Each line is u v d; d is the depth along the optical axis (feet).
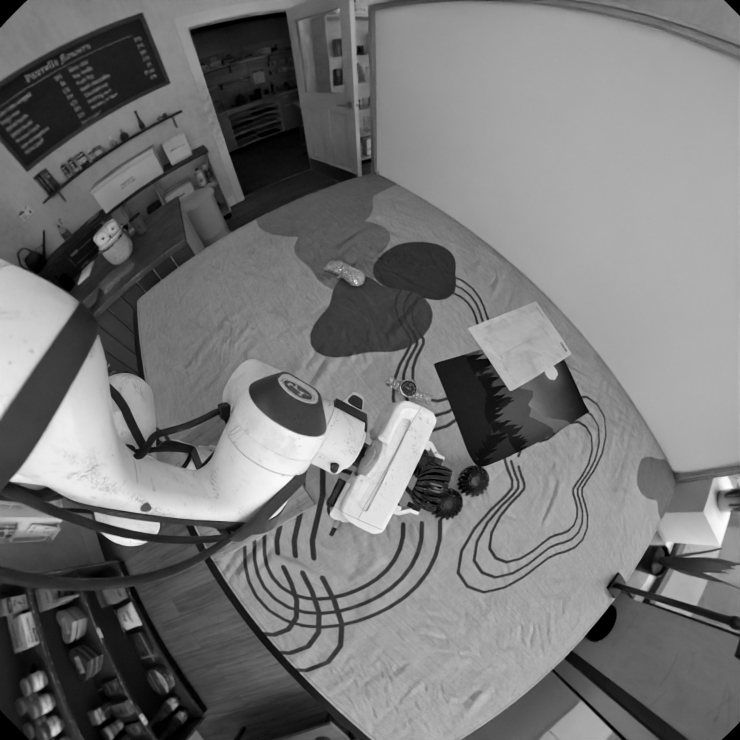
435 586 1.540
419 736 0.831
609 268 1.712
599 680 1.201
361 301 2.549
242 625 3.131
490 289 2.623
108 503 0.353
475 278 2.681
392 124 2.660
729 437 0.993
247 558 1.613
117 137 3.390
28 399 0.165
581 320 2.336
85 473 0.281
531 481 1.846
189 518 0.587
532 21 0.679
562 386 2.172
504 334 2.396
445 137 2.263
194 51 2.817
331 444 1.058
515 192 2.120
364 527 1.110
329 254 2.831
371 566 1.628
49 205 3.098
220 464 0.733
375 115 2.702
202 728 1.679
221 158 6.312
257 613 1.400
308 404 0.810
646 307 1.527
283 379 0.863
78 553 2.664
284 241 2.967
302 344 2.369
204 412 2.110
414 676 1.158
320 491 1.871
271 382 0.800
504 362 2.276
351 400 1.320
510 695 0.963
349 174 7.650
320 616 1.430
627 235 1.371
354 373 2.253
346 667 1.209
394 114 2.490
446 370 2.253
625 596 2.118
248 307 2.560
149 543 3.649
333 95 5.093
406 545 1.695
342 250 2.854
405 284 2.633
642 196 1.060
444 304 2.532
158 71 2.719
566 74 0.857
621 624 1.736
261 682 2.525
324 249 2.870
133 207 5.397
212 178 6.308
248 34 6.124
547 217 2.002
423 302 2.541
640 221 1.194
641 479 1.713
